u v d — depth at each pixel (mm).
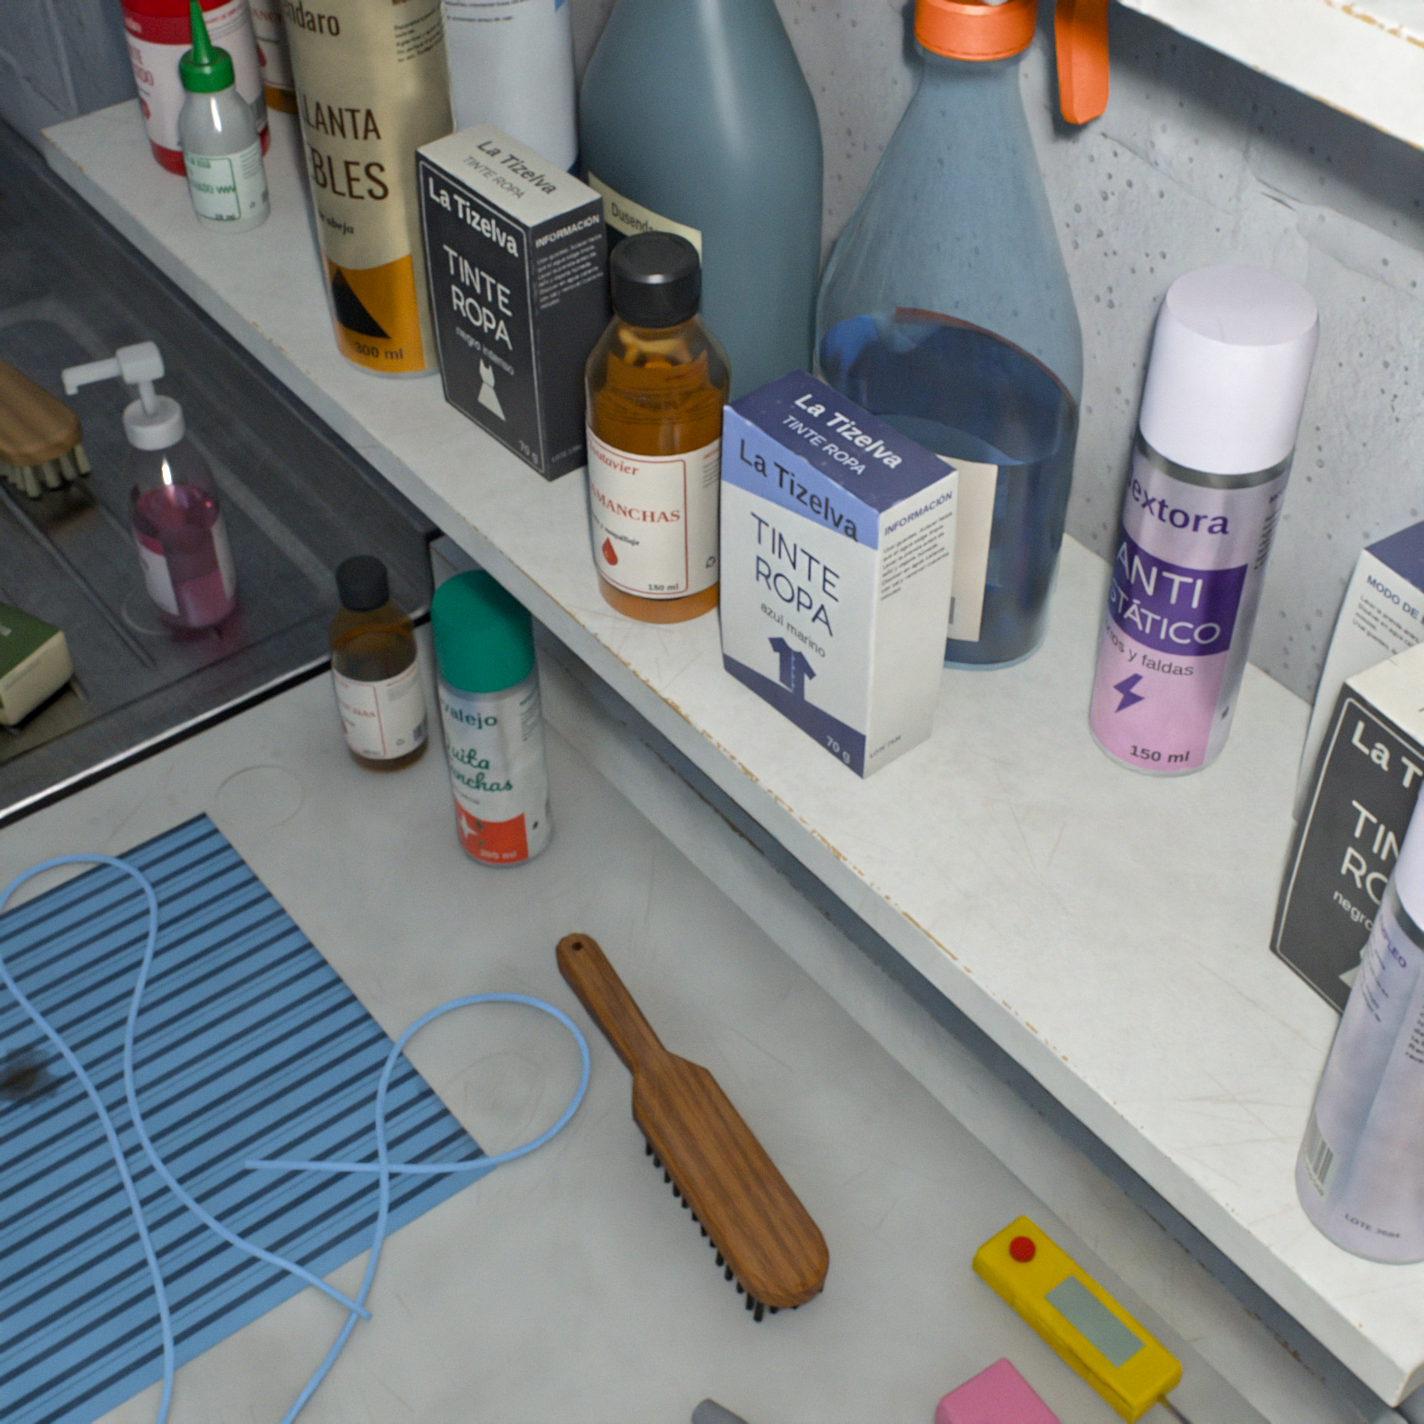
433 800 1190
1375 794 548
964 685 702
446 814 1182
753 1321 954
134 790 1198
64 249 1611
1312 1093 583
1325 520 672
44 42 1485
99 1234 989
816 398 634
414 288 801
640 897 1137
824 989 1088
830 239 823
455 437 804
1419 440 625
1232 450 578
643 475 677
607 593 738
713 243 733
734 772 681
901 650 640
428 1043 1068
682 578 708
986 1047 989
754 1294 936
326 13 724
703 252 737
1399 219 596
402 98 748
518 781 1109
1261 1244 550
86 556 1360
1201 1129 574
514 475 787
